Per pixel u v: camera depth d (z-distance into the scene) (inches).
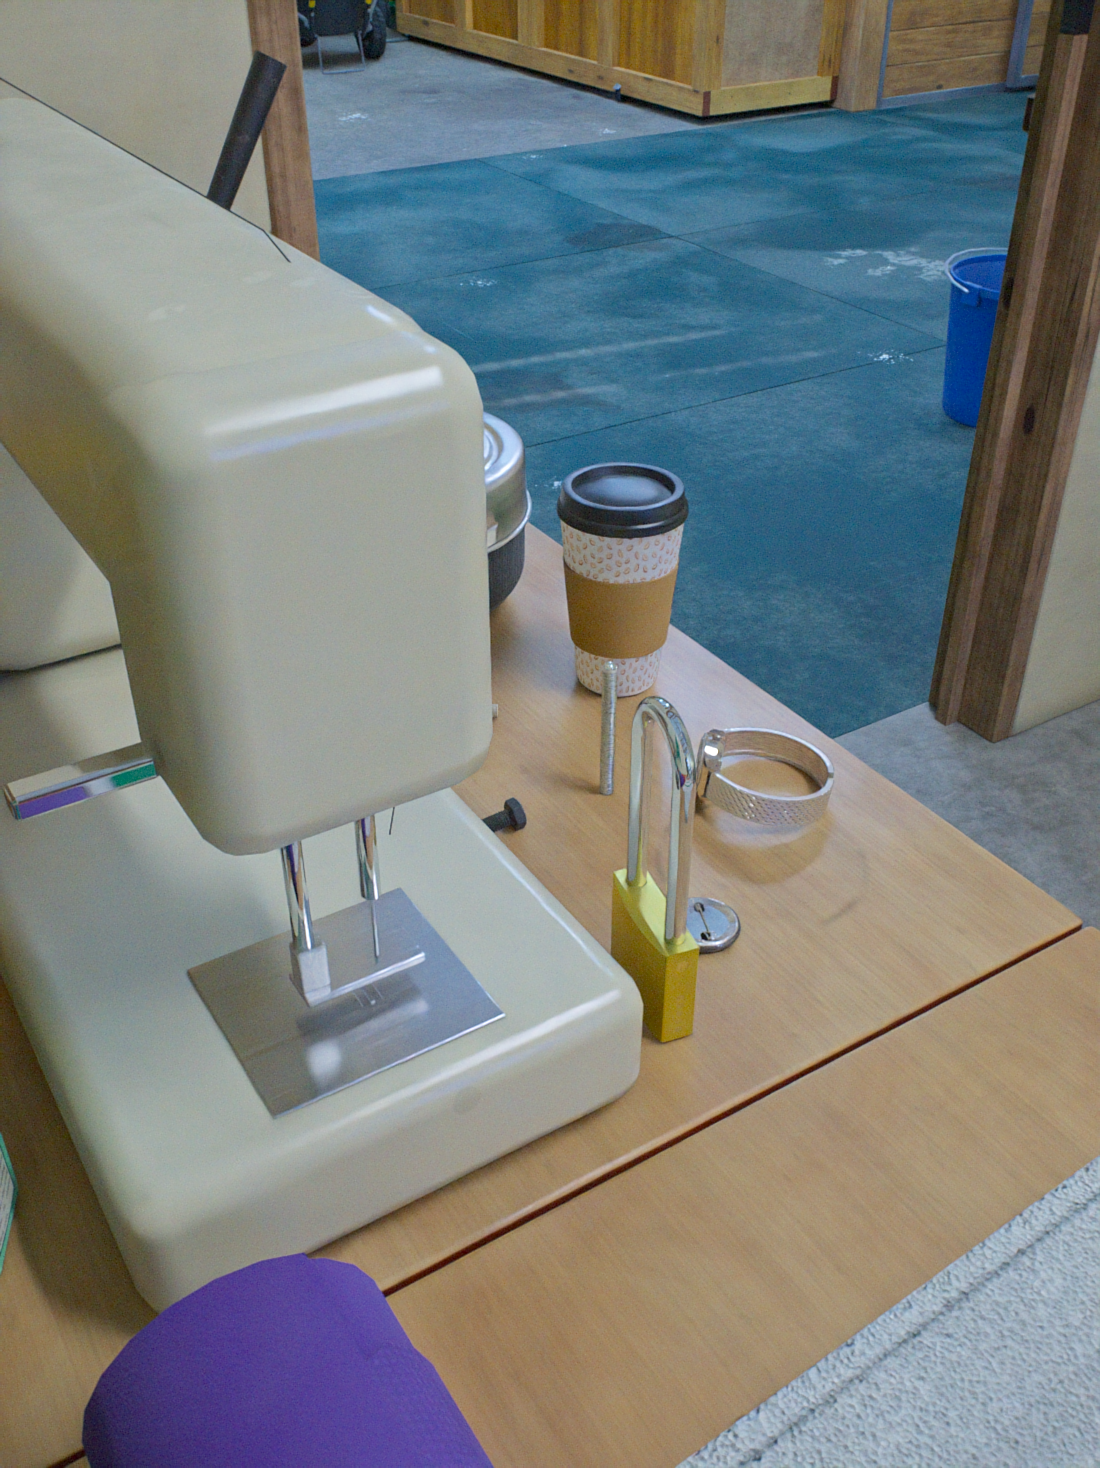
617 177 200.11
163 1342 13.63
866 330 144.89
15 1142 19.26
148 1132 16.44
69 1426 15.95
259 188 44.09
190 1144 16.30
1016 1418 15.86
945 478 114.30
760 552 103.30
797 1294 17.36
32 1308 17.18
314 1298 14.01
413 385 13.06
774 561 102.11
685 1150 19.17
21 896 19.90
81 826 21.23
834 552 103.32
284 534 12.90
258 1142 16.35
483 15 276.83
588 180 198.58
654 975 20.32
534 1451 15.72
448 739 15.19
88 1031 17.76
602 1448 15.75
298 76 43.08
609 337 142.89
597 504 26.09
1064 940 22.68
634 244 171.40
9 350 15.29
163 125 41.68
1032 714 83.41
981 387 120.61
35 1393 16.27
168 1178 15.91
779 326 145.88
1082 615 81.20
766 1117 19.65
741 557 102.63
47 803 14.27
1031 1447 15.59
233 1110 16.72
